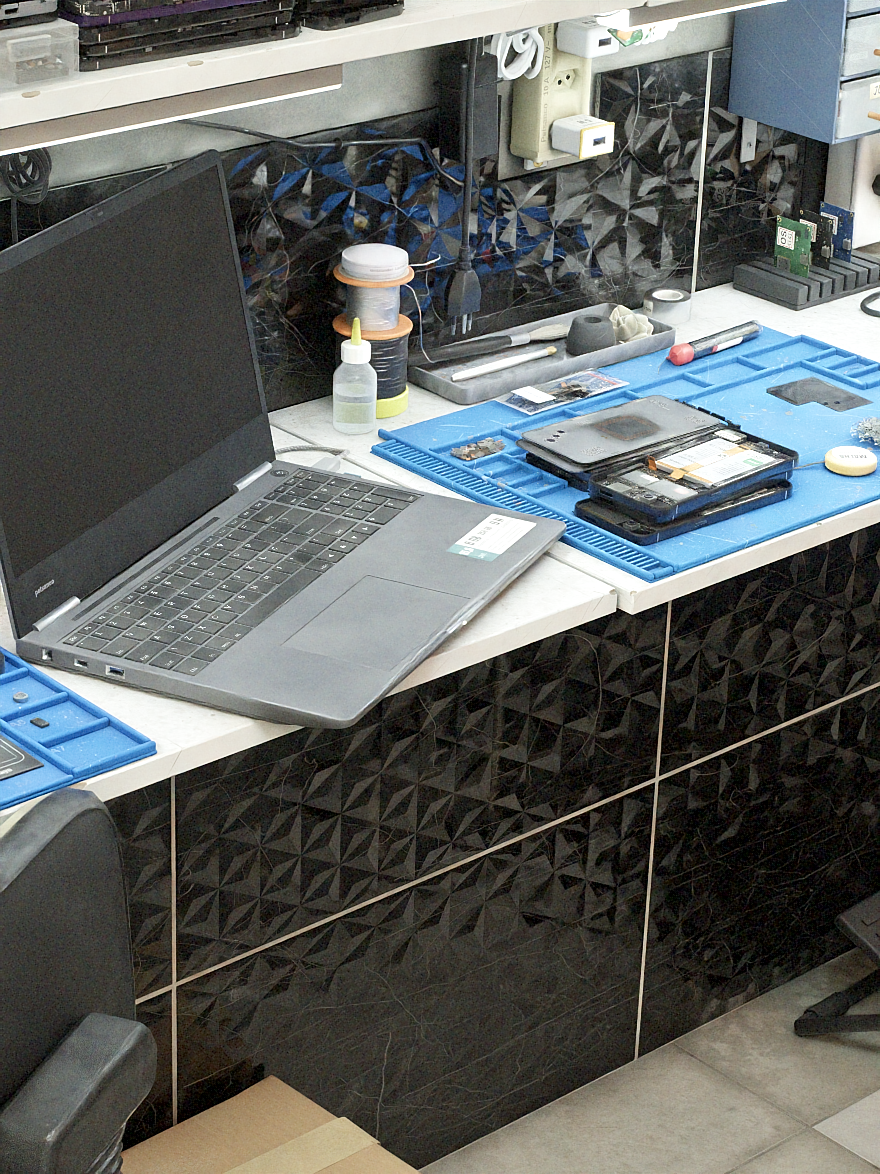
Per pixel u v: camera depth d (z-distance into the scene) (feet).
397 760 8.562
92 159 7.093
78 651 6.255
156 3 5.615
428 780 8.686
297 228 7.588
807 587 9.656
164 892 8.085
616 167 8.336
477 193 7.993
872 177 8.920
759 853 9.993
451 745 8.705
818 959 10.474
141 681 6.197
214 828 8.136
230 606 6.487
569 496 7.254
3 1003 5.239
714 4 6.702
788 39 8.319
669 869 9.667
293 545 6.800
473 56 7.575
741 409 7.841
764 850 10.005
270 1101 8.487
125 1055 5.423
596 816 9.301
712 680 9.475
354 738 8.399
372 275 7.565
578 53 7.790
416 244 7.900
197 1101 8.470
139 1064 5.482
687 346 8.122
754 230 8.845
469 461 7.389
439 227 7.939
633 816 9.428
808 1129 9.590
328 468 7.256
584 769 9.174
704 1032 10.091
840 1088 9.809
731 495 7.180
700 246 8.706
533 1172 9.323
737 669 9.544
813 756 10.012
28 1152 5.184
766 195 8.832
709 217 8.687
